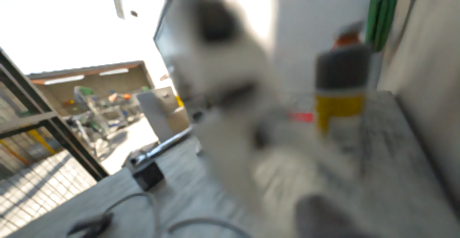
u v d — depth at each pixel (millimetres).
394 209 141
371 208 147
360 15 638
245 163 72
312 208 131
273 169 232
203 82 54
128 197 260
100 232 202
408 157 190
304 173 209
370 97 385
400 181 164
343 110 151
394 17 526
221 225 170
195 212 196
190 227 178
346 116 152
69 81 6050
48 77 5134
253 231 155
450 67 180
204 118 80
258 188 206
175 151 385
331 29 738
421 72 256
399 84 368
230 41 90
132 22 4275
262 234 151
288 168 226
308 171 211
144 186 257
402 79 350
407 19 374
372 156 206
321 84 159
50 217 265
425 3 278
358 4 628
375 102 352
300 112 411
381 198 153
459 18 176
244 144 69
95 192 302
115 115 7364
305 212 131
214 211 190
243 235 154
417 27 302
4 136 745
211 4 64
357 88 138
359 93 140
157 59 3883
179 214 199
